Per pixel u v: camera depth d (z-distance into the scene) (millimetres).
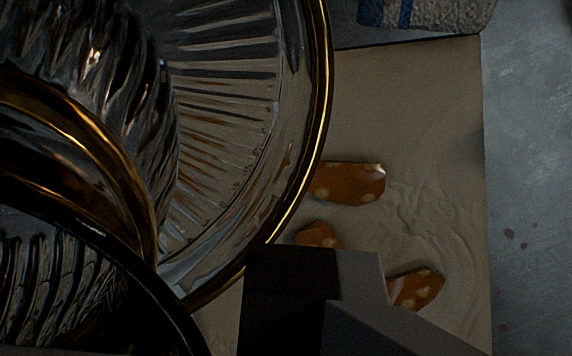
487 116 535
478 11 482
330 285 104
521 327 609
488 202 563
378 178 547
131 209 123
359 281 105
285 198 182
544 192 560
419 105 531
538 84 526
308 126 177
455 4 480
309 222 569
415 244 577
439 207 564
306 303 101
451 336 94
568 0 502
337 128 538
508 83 525
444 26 487
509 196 561
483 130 539
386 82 524
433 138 541
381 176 546
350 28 509
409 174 553
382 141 542
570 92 528
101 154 120
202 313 599
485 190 558
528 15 506
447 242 576
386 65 519
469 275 587
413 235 574
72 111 119
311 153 178
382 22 484
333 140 541
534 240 576
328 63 170
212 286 190
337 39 513
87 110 122
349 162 544
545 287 594
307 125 177
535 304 600
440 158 548
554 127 539
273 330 102
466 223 569
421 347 90
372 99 529
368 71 520
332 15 506
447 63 518
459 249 578
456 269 585
